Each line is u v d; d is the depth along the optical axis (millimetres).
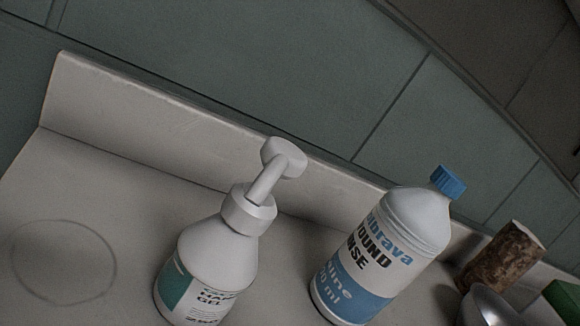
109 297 236
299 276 387
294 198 472
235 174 429
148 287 265
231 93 392
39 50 310
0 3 273
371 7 368
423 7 380
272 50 374
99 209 300
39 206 260
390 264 307
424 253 299
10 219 232
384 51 403
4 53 300
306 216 496
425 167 528
